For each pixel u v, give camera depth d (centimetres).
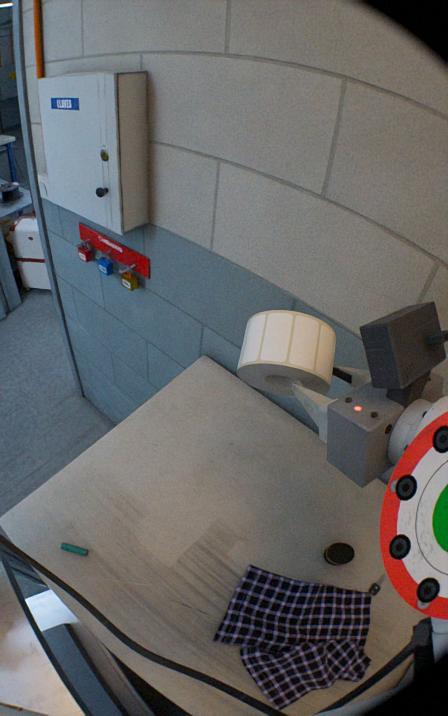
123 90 52.9
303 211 51.6
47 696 41.8
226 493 67.3
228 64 42.9
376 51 26.8
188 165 62.3
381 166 37.7
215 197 62.7
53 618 105.6
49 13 55.1
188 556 58.9
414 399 23.0
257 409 80.5
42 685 43.4
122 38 50.7
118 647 46.7
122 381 142.8
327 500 65.3
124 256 93.6
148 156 67.7
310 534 60.7
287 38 33.7
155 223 78.6
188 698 39.9
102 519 63.3
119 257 95.5
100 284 112.6
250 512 64.5
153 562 58.0
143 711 80.9
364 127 35.9
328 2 25.3
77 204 81.2
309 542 59.6
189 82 49.8
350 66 31.0
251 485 68.4
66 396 193.7
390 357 20.9
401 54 24.6
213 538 61.2
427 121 28.6
